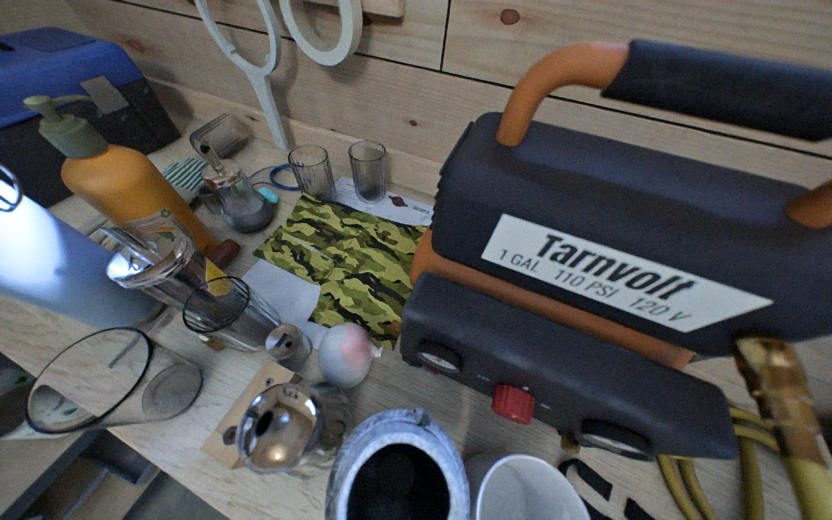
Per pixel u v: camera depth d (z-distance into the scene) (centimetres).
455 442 28.7
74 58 42.6
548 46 30.3
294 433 17.9
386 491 25.3
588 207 15.0
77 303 27.3
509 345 18.8
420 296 20.8
